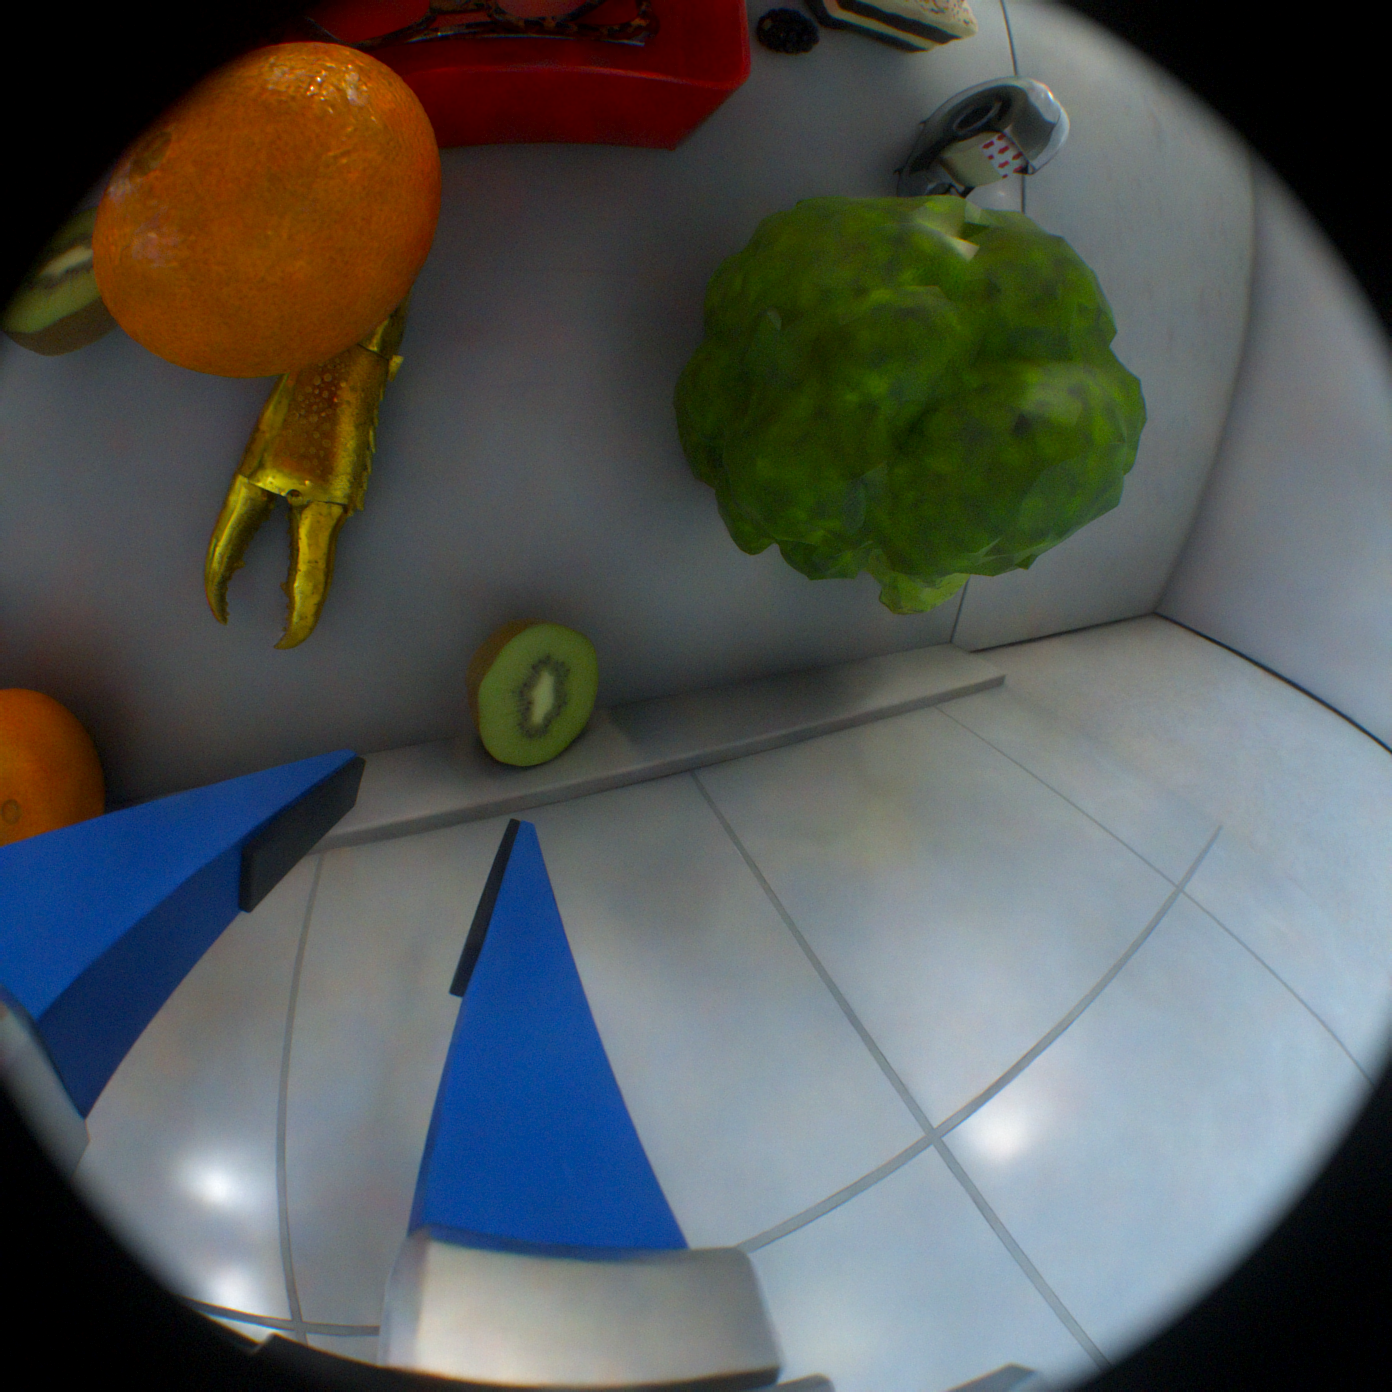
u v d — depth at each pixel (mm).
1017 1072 91
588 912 138
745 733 209
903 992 115
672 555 202
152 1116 57
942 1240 60
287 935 117
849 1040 104
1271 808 171
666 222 132
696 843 164
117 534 105
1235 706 274
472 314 128
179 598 127
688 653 230
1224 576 393
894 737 222
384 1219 60
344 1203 61
